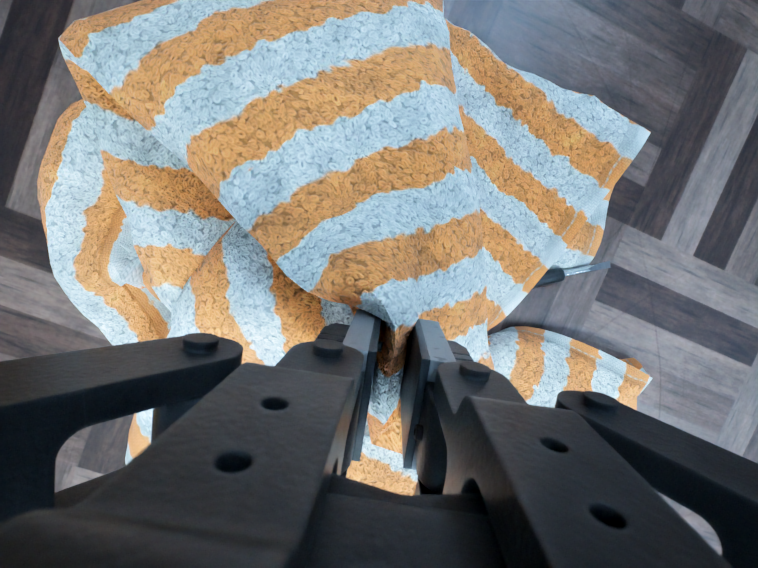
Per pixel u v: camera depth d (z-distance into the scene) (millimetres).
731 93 187
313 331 120
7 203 157
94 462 173
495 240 159
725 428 208
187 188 126
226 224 131
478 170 159
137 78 102
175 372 52
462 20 169
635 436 53
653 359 199
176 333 120
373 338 83
